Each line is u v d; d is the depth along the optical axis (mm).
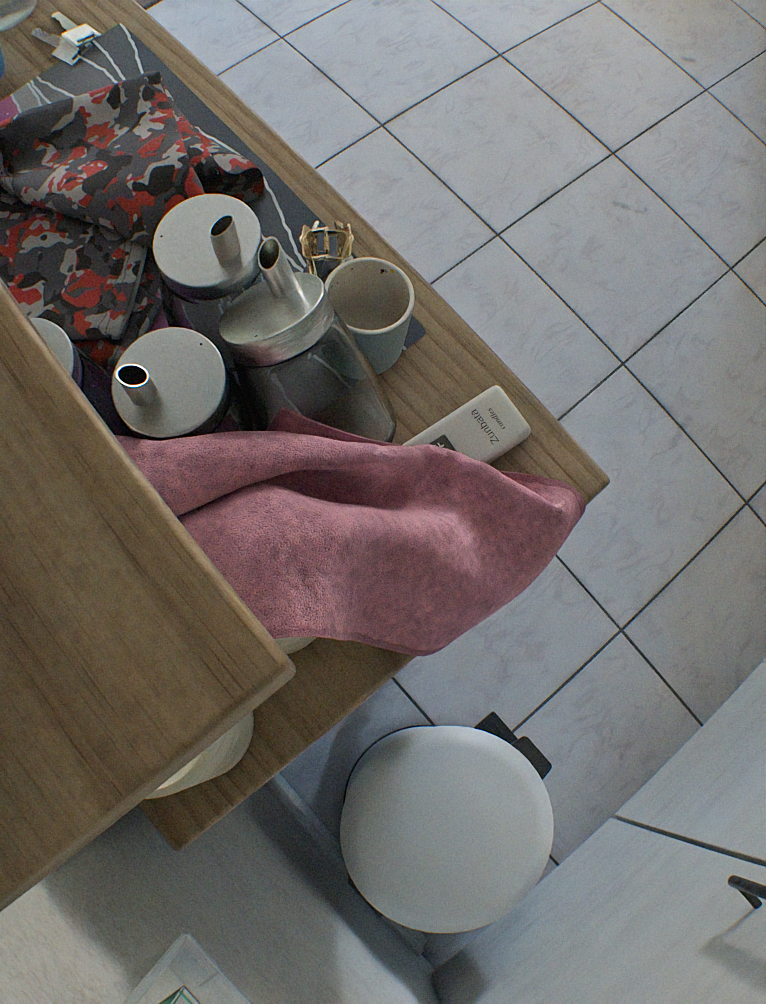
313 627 431
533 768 979
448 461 531
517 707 1351
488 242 1562
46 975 292
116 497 153
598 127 1645
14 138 587
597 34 1718
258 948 577
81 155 592
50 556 150
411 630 514
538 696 1357
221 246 455
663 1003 622
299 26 1689
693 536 1433
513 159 1612
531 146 1623
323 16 1699
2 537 150
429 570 497
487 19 1714
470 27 1705
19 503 152
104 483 153
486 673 1364
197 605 149
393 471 496
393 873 925
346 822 952
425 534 495
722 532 1436
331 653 526
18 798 138
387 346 525
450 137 1620
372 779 959
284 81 1646
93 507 152
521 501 531
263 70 1652
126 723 143
